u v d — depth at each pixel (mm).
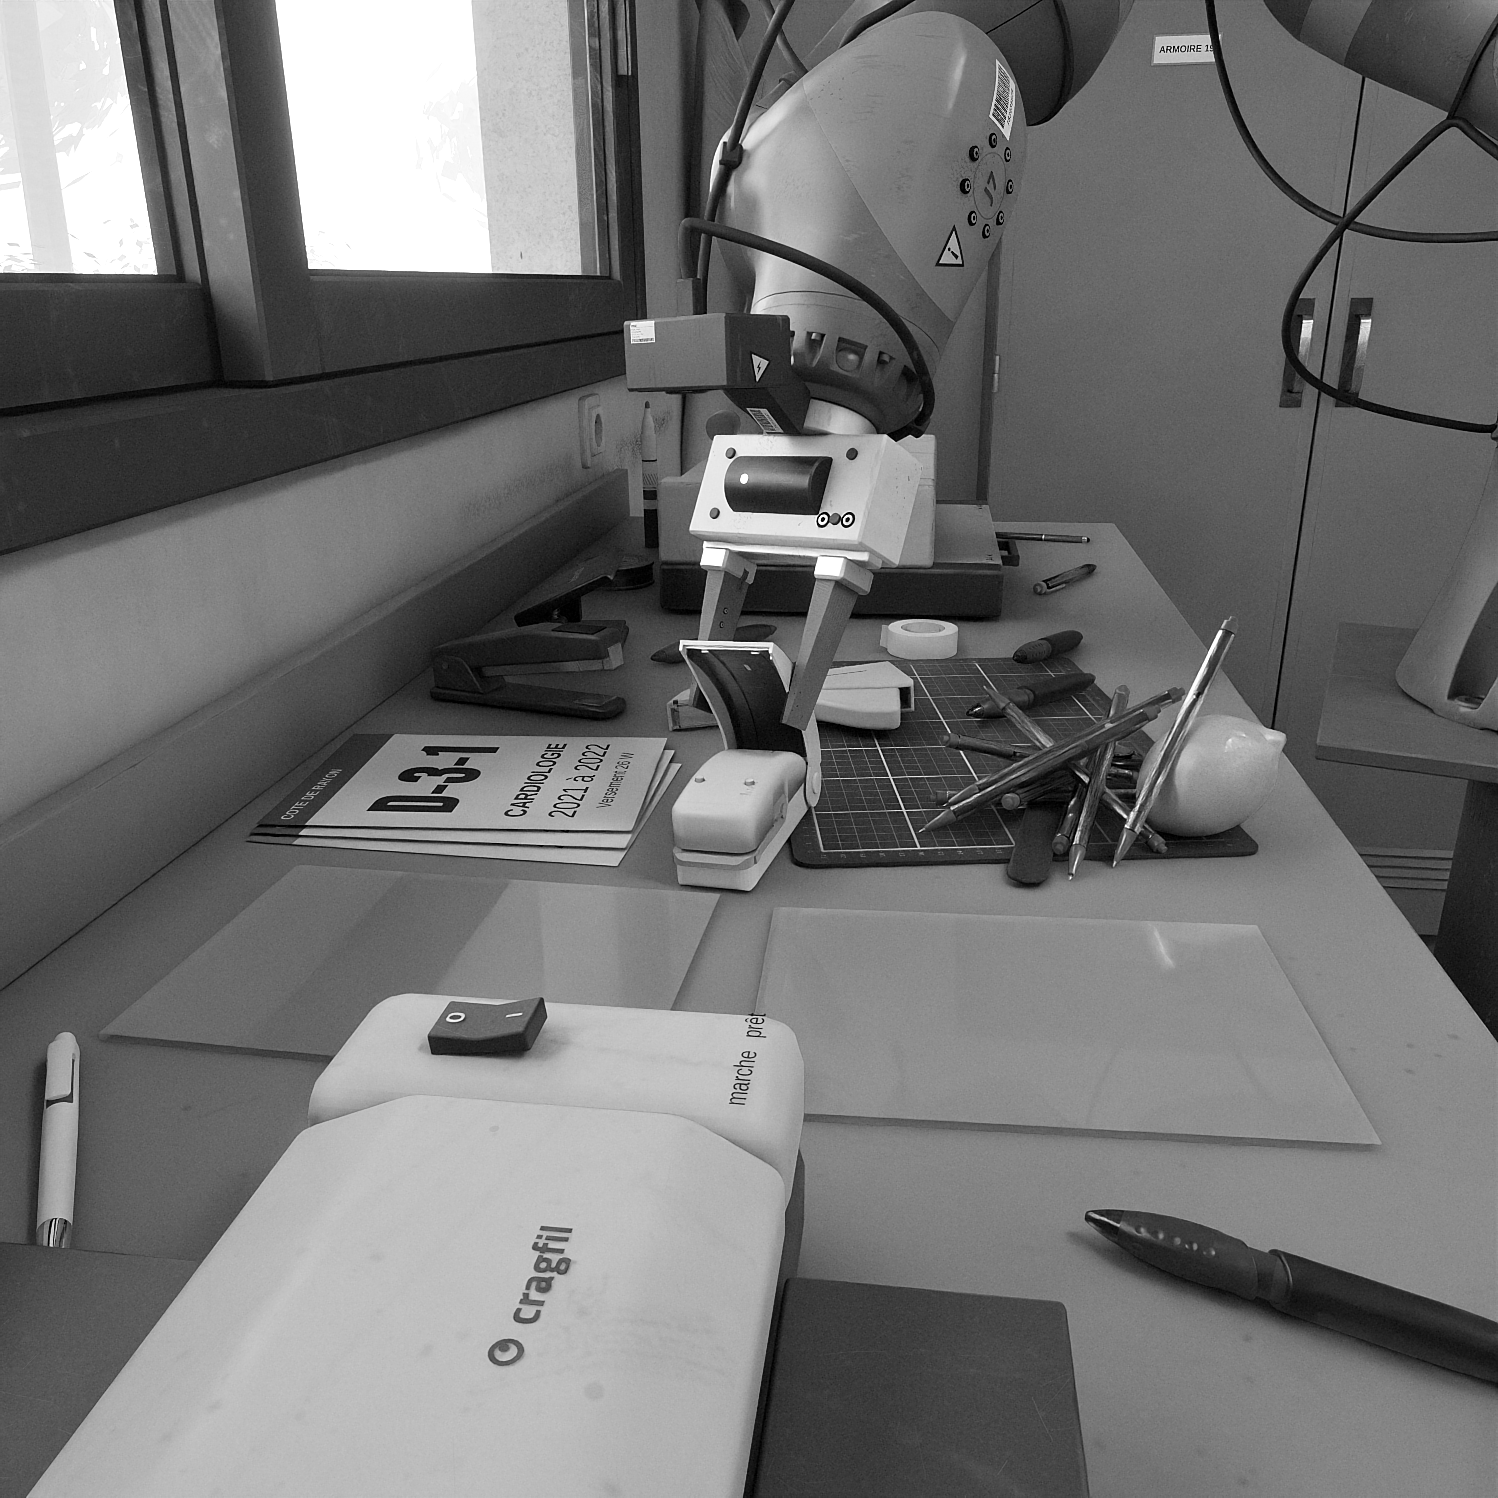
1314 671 2094
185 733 654
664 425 1926
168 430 648
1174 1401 330
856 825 675
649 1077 328
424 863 642
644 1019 354
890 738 804
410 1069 332
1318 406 1956
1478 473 1956
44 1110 438
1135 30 1815
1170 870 627
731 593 678
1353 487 1987
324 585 855
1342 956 545
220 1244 286
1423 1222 391
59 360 626
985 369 2298
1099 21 708
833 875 625
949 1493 261
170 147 725
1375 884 610
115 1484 219
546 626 859
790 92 651
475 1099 315
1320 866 629
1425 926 2221
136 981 535
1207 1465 312
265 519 776
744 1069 331
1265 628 2081
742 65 1898
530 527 1209
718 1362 251
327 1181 292
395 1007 361
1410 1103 448
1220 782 623
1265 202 1867
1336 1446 316
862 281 618
